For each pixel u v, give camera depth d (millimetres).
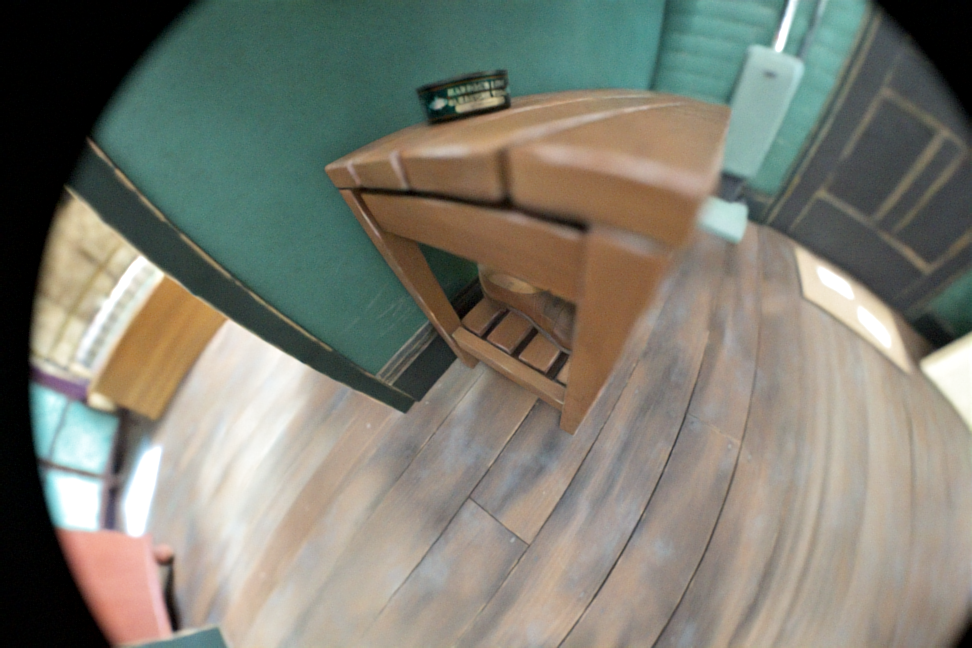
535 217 101
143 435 516
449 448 443
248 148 95
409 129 160
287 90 88
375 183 127
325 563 331
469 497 397
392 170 106
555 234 98
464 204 116
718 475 368
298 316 219
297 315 218
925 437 261
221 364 663
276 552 328
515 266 135
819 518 283
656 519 349
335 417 494
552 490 392
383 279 301
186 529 318
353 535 363
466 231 133
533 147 64
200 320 704
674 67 495
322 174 165
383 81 145
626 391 470
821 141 375
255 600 261
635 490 378
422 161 90
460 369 530
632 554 326
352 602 296
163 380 572
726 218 679
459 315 473
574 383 210
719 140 77
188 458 447
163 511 331
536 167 68
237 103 64
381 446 453
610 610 285
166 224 65
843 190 432
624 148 59
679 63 473
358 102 144
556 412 462
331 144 153
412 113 195
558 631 275
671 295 589
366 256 262
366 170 118
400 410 463
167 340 558
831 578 217
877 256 458
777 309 542
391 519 380
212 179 83
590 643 260
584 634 269
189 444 477
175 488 384
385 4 82
